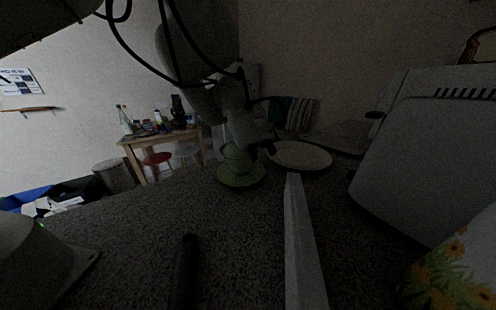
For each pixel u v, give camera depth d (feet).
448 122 0.369
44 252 0.387
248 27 5.034
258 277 0.442
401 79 1.220
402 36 1.965
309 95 3.605
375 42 2.246
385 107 1.370
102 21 3.512
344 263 0.468
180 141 5.973
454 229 0.392
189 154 4.632
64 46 3.307
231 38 0.538
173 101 4.256
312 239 0.378
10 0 0.370
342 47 2.683
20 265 0.327
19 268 0.324
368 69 2.425
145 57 4.296
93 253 0.503
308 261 0.328
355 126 2.302
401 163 0.480
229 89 0.679
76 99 3.771
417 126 0.429
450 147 0.372
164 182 0.948
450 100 0.369
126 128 3.674
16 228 0.380
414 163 0.447
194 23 0.460
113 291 0.412
